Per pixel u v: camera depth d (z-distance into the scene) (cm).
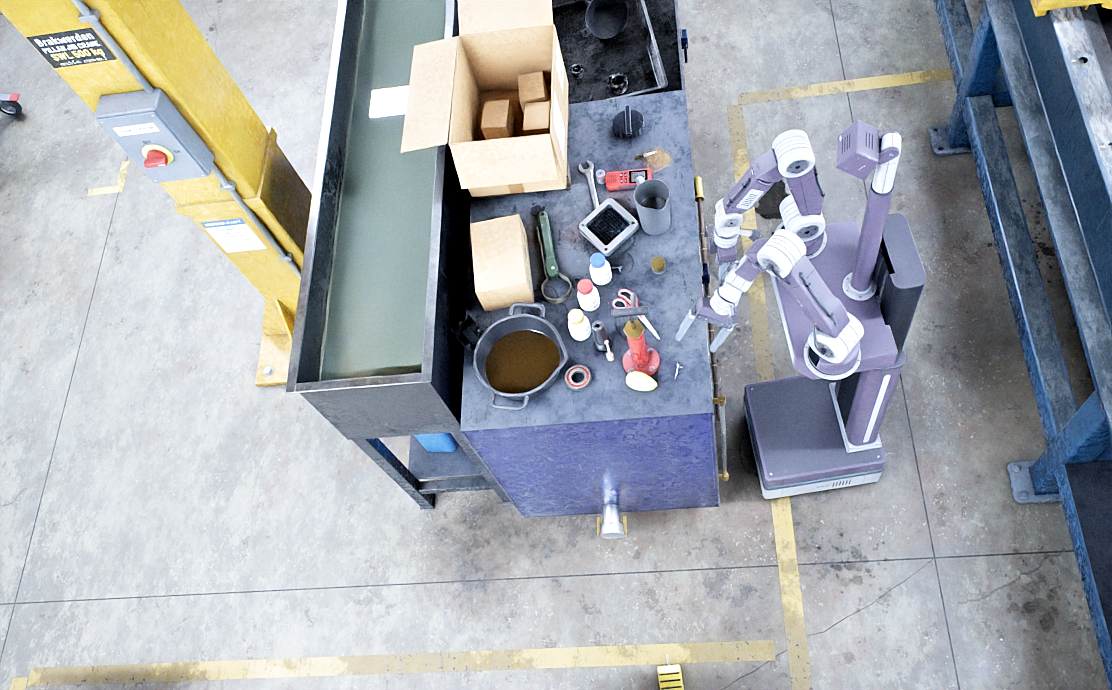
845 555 338.3
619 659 335.6
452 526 368.8
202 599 373.2
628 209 300.0
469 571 359.6
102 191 482.2
